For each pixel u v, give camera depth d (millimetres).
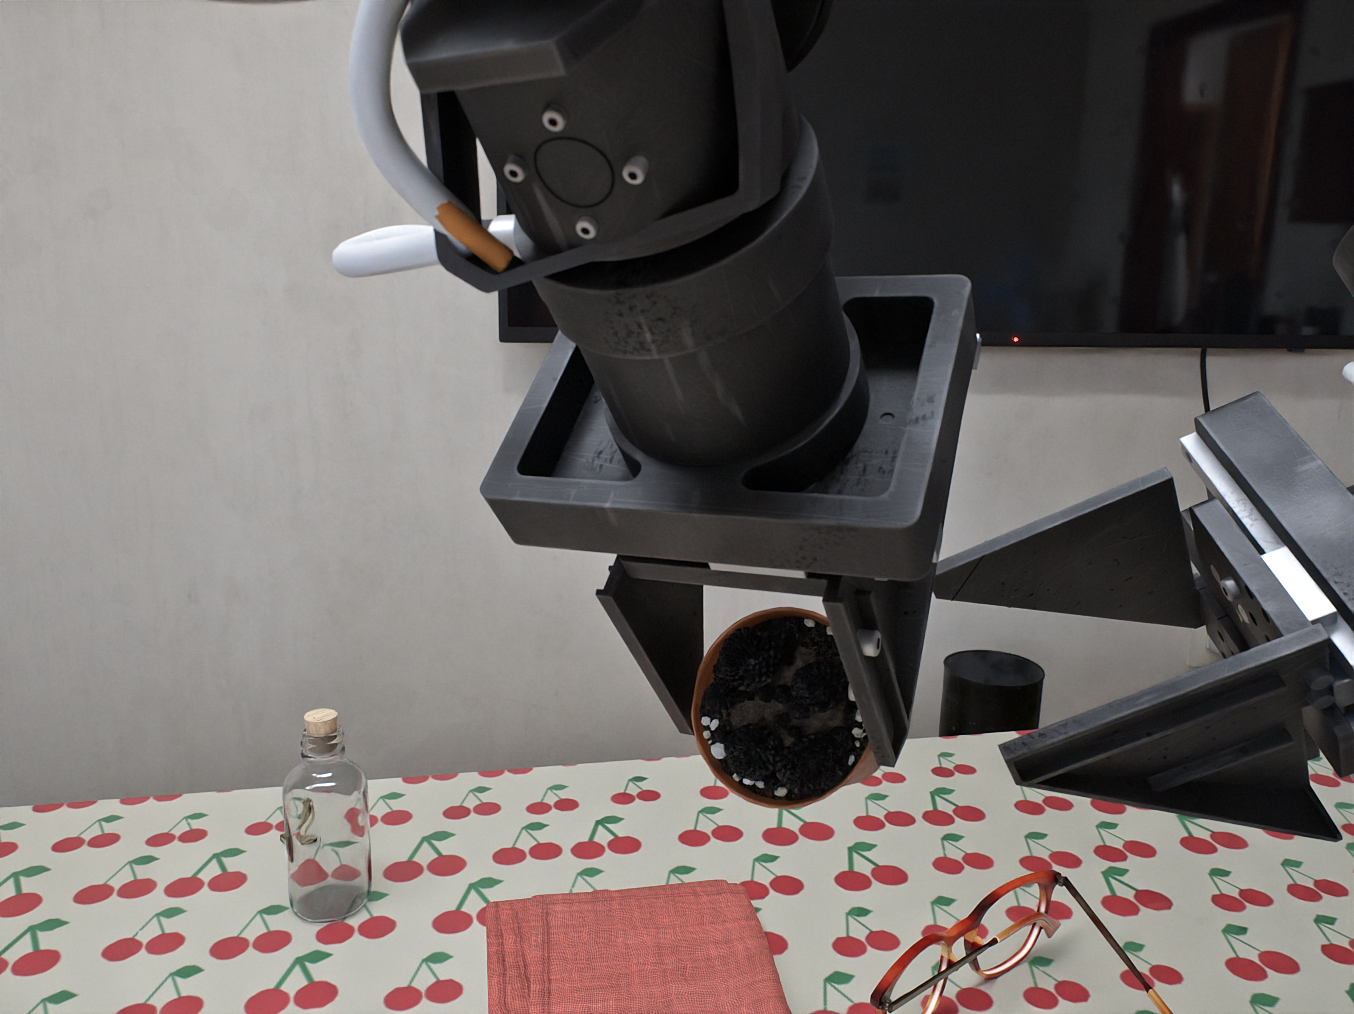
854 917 544
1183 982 501
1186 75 1124
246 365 1097
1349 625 264
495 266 202
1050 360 1236
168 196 1050
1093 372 1248
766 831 622
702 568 249
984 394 1232
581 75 164
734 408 219
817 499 218
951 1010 479
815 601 1256
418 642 1191
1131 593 334
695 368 210
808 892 564
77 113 1021
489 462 1159
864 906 554
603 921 529
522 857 591
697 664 313
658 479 234
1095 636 1327
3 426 1073
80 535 1108
